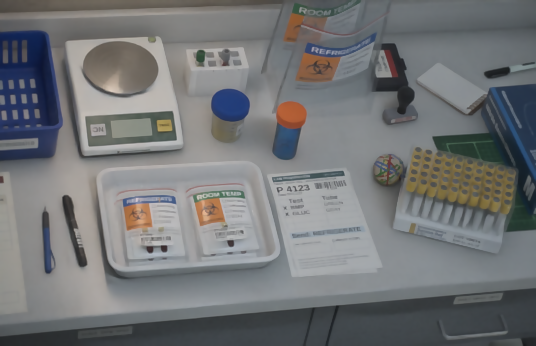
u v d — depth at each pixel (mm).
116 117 2258
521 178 2311
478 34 2598
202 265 2088
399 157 2350
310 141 2347
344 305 2210
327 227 2219
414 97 2374
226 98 2286
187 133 2320
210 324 2172
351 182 2294
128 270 2062
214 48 2472
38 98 2324
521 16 2603
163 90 2310
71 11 2381
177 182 2234
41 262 2094
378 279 2161
